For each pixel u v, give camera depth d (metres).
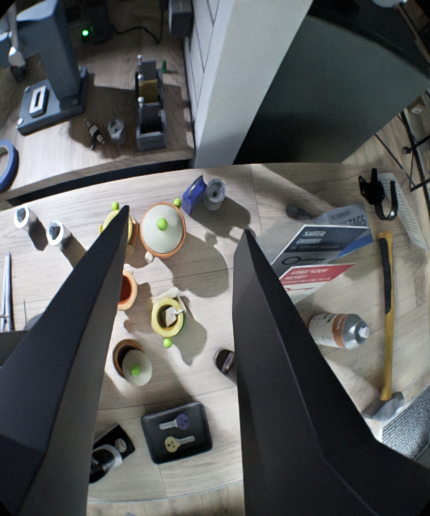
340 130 0.697
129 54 0.571
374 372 0.522
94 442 0.385
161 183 0.482
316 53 0.403
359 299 0.534
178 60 0.592
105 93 0.545
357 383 0.510
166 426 0.422
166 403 0.435
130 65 0.567
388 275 0.528
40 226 0.427
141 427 0.420
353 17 0.353
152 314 0.415
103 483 0.386
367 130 0.695
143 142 0.514
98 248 0.056
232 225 0.498
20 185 0.480
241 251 0.078
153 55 0.582
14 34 0.245
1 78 1.282
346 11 0.337
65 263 0.430
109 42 0.565
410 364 0.551
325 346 0.504
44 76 0.519
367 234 0.501
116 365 0.390
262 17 0.249
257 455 0.060
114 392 0.420
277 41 0.289
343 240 0.303
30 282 0.411
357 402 0.505
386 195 0.594
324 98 0.546
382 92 0.502
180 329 0.445
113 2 0.588
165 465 0.417
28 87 0.473
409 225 0.555
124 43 0.573
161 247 0.393
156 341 0.446
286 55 0.411
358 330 0.360
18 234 0.415
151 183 0.479
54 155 0.505
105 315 0.057
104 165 0.533
